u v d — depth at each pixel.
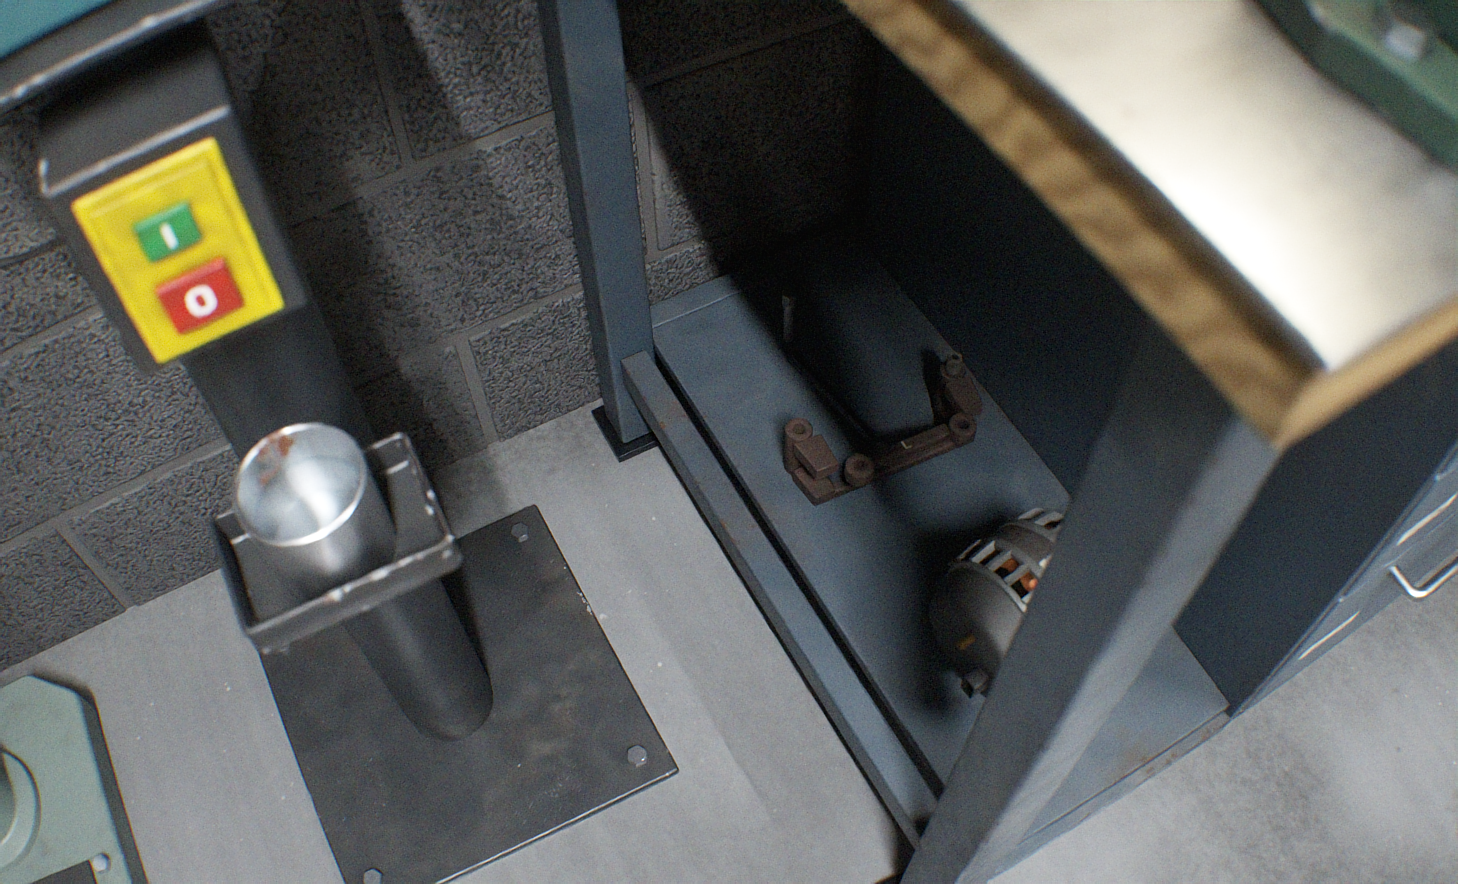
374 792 1.100
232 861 1.065
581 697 1.158
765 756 1.135
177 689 1.169
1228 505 0.424
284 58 0.844
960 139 1.024
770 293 1.254
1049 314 1.015
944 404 1.144
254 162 0.473
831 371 1.195
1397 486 0.698
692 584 1.242
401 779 1.108
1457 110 0.293
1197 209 0.294
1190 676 1.002
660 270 1.260
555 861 1.076
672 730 1.151
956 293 1.153
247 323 0.529
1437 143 0.304
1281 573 0.852
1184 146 0.308
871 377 1.190
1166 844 1.071
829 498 1.104
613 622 1.218
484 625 1.203
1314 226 0.291
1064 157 0.339
